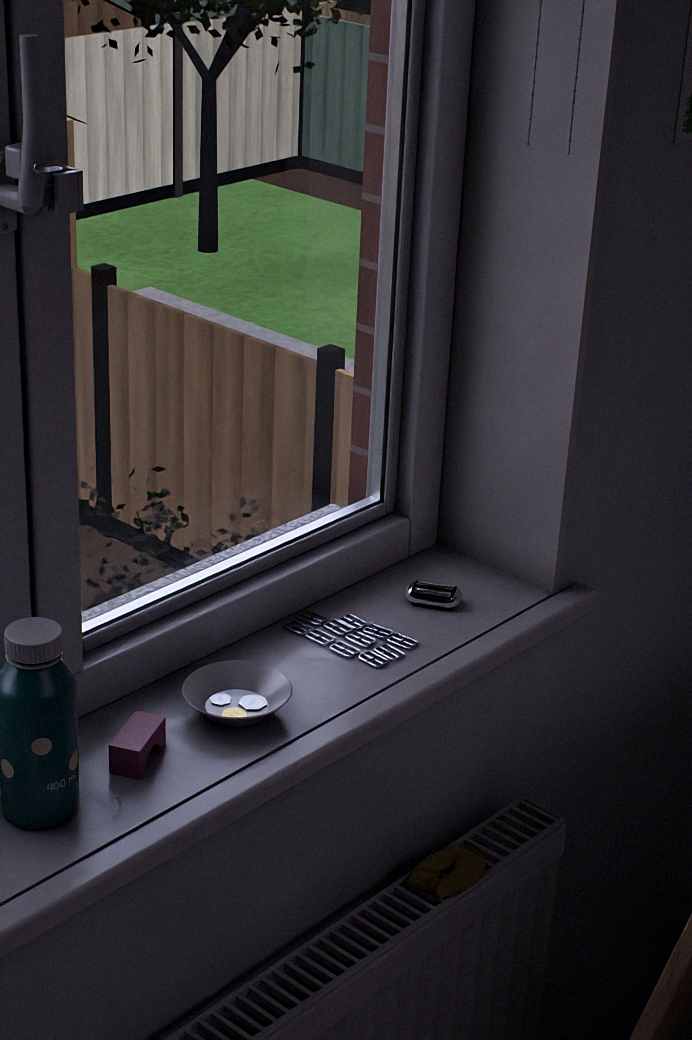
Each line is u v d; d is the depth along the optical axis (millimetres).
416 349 1814
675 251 1815
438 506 1927
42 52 1316
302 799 1627
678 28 1677
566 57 1639
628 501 1918
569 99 1651
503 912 1810
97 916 1453
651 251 1778
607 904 2236
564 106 1658
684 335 1890
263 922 1646
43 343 1412
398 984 1679
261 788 1517
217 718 1571
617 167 1677
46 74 1325
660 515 1988
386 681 1680
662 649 2109
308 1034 1581
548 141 1683
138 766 1508
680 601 2103
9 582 1477
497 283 1780
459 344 1840
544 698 1922
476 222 1774
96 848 1424
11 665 1391
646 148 1705
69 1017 1470
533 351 1775
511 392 1811
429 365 1826
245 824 1571
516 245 1748
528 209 1724
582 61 1628
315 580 1799
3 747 1414
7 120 1317
